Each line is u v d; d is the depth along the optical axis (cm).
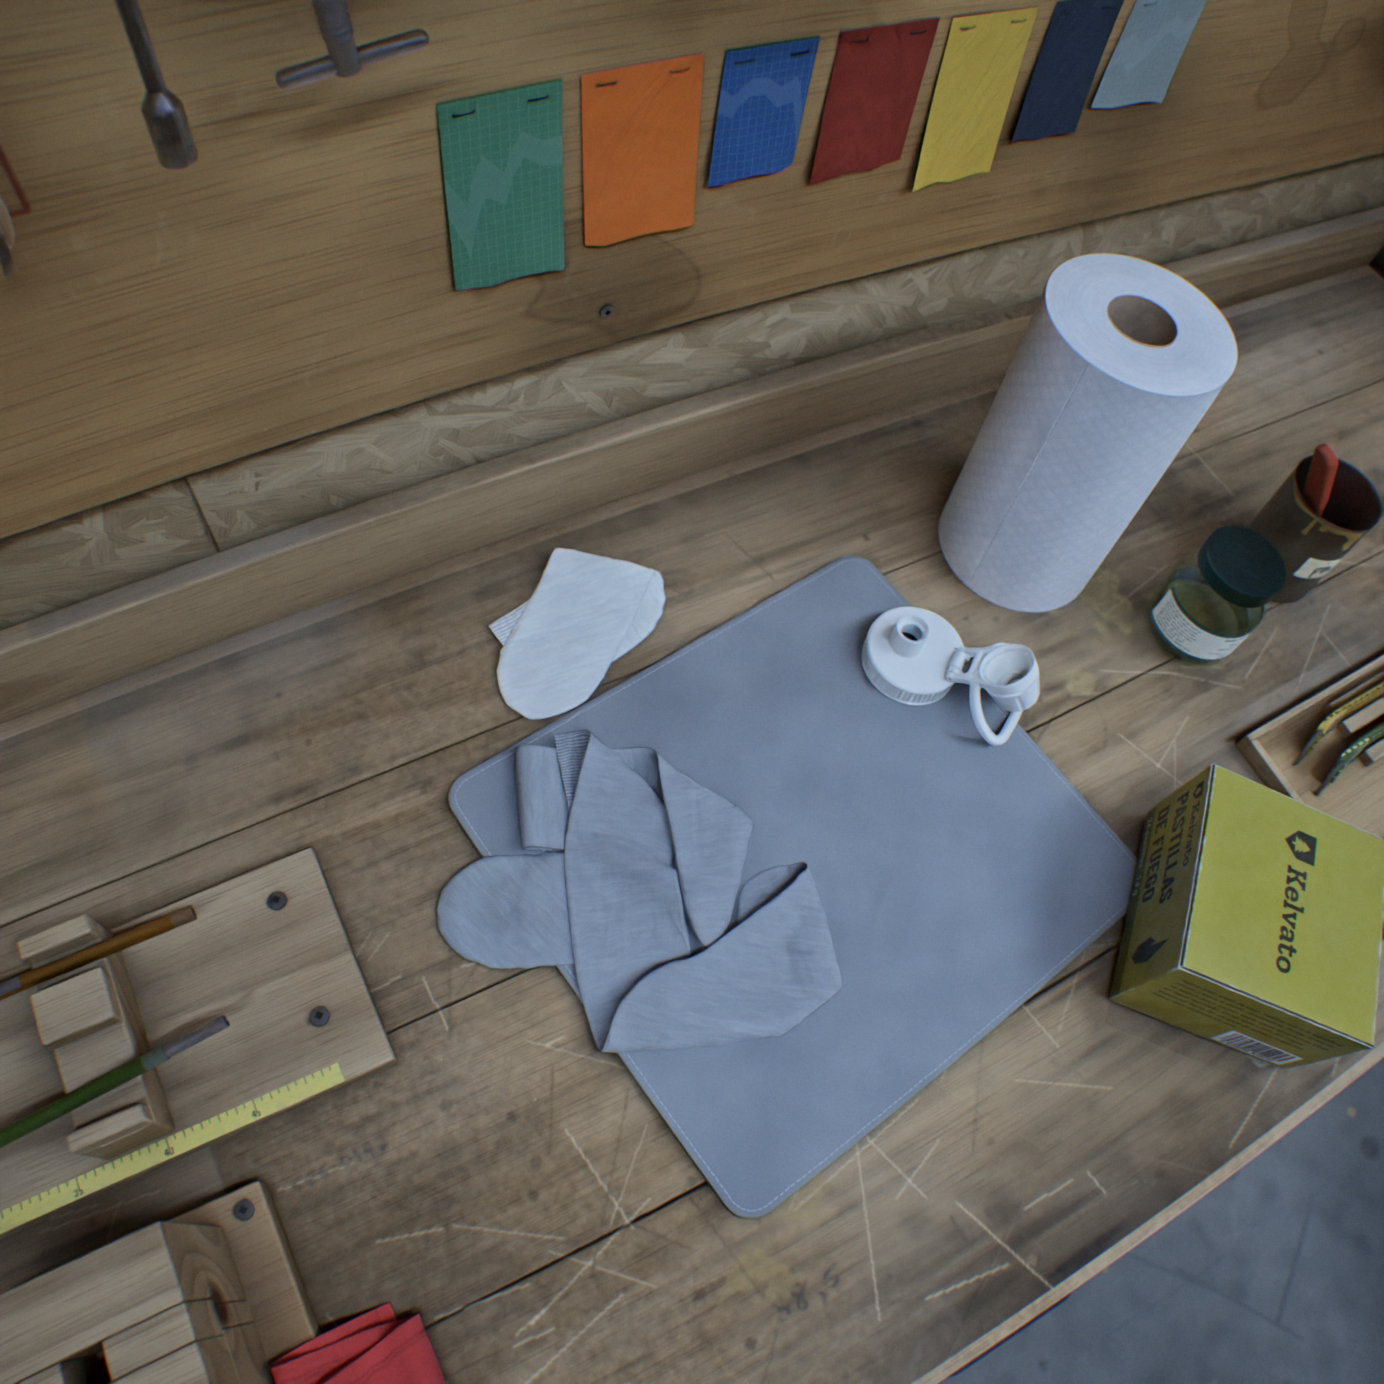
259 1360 48.0
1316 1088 63.0
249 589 67.2
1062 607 79.0
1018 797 70.3
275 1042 57.2
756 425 79.5
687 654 72.9
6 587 59.0
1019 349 65.5
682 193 56.8
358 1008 58.6
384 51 38.6
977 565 76.5
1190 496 86.2
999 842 68.5
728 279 64.8
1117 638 78.2
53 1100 54.2
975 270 79.1
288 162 44.7
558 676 71.0
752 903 64.5
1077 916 66.6
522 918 62.6
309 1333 50.1
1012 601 77.4
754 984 61.8
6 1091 54.1
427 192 49.6
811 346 77.8
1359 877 61.1
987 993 63.6
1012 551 73.2
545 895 63.3
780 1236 56.2
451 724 69.1
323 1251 53.4
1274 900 59.4
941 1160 59.0
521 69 46.4
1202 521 85.0
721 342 72.7
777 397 77.7
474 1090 58.4
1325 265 101.8
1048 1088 61.6
